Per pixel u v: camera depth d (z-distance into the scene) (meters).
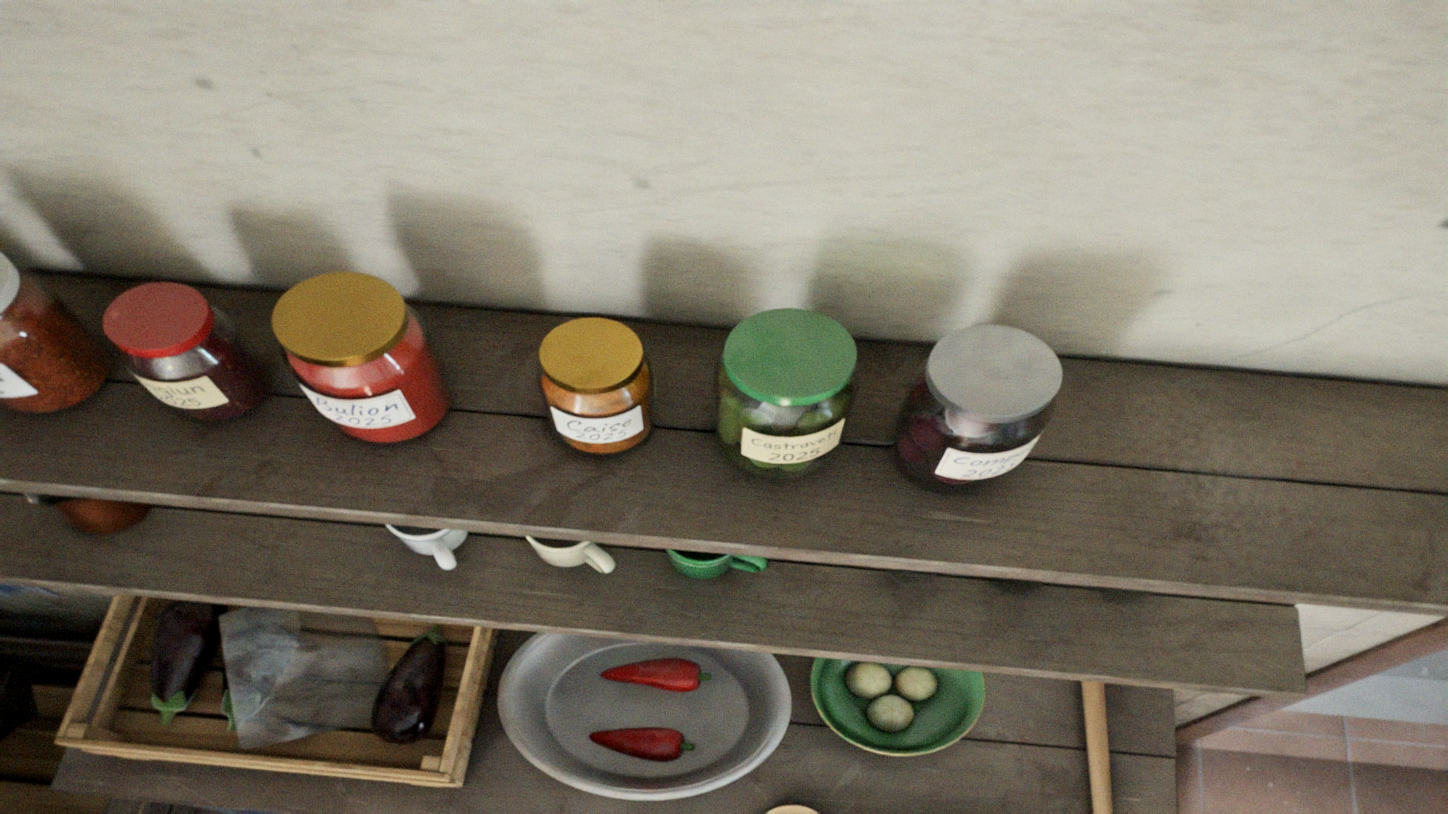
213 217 0.809
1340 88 0.594
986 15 0.569
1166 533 0.808
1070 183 0.687
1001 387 0.706
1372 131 0.622
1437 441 0.847
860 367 0.869
